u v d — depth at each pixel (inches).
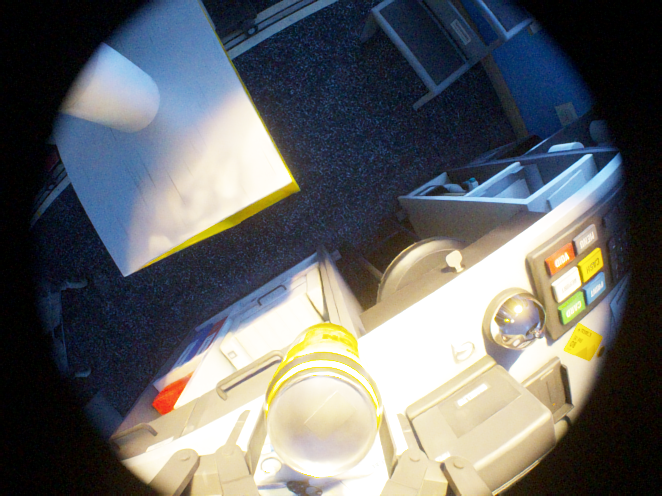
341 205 44.39
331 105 41.42
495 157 34.33
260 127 14.54
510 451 9.06
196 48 13.39
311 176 43.09
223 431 13.26
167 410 25.76
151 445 15.82
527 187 26.39
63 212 39.83
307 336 7.27
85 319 43.47
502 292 13.03
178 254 43.22
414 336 13.25
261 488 13.80
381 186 44.46
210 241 43.37
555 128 36.84
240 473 3.71
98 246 41.56
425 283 17.09
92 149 13.72
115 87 9.95
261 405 5.59
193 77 13.67
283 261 45.13
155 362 46.19
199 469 3.86
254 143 14.66
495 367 12.67
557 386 14.44
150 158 14.21
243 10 34.91
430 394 13.62
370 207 44.92
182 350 36.71
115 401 46.93
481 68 42.40
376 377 13.47
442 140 44.05
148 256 15.16
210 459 4.12
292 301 29.92
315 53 39.73
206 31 13.27
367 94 41.62
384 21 32.65
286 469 14.12
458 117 43.60
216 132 14.35
